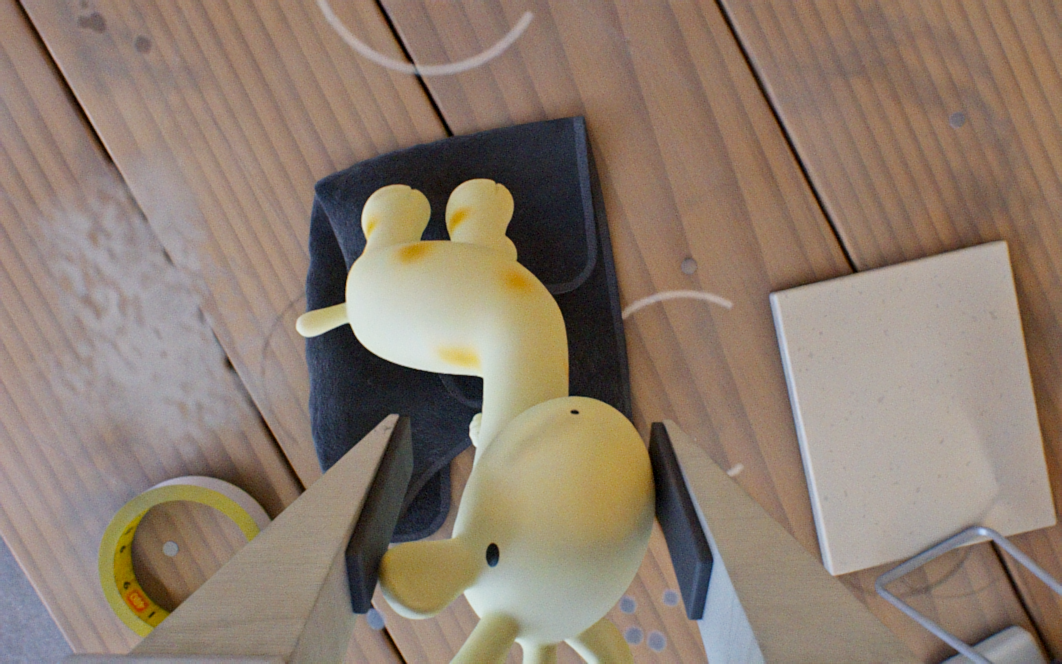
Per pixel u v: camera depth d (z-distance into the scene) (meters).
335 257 0.280
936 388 0.286
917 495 0.289
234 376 0.291
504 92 0.283
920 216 0.289
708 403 0.294
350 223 0.267
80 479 0.292
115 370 0.288
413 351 0.148
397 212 0.177
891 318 0.284
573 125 0.274
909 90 0.286
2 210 0.284
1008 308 0.284
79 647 0.297
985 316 0.284
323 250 0.279
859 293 0.283
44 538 0.293
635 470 0.088
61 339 0.288
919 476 0.288
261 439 0.292
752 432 0.295
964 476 0.289
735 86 0.285
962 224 0.290
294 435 0.292
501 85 0.283
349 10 0.280
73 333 0.288
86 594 0.295
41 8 0.278
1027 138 0.288
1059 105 0.287
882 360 0.285
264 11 0.279
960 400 0.286
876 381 0.285
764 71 0.284
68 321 0.287
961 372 0.286
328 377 0.268
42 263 0.285
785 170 0.287
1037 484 0.289
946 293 0.283
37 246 0.285
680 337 0.292
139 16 0.279
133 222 0.285
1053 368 0.295
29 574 0.294
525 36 0.282
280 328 0.288
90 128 0.284
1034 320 0.293
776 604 0.063
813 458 0.287
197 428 0.291
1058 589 0.243
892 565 0.300
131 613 0.282
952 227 0.290
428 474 0.285
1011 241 0.291
